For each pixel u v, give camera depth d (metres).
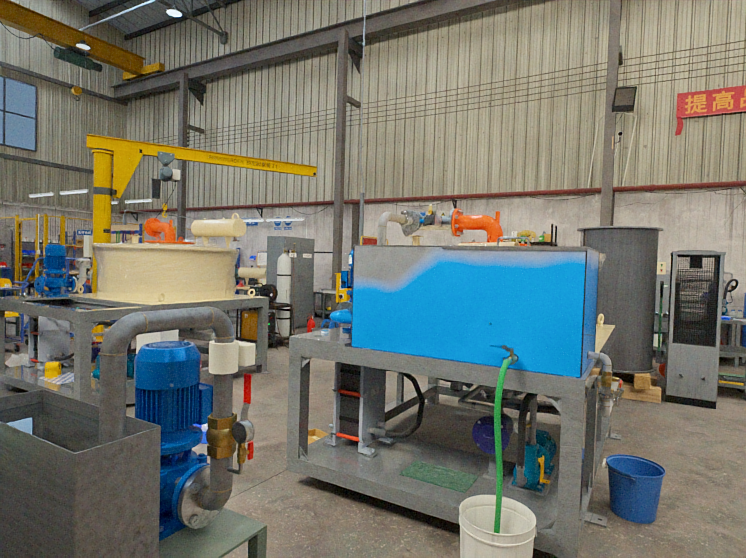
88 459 0.943
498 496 1.958
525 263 2.082
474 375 2.185
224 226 5.634
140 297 4.610
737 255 7.399
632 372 4.864
